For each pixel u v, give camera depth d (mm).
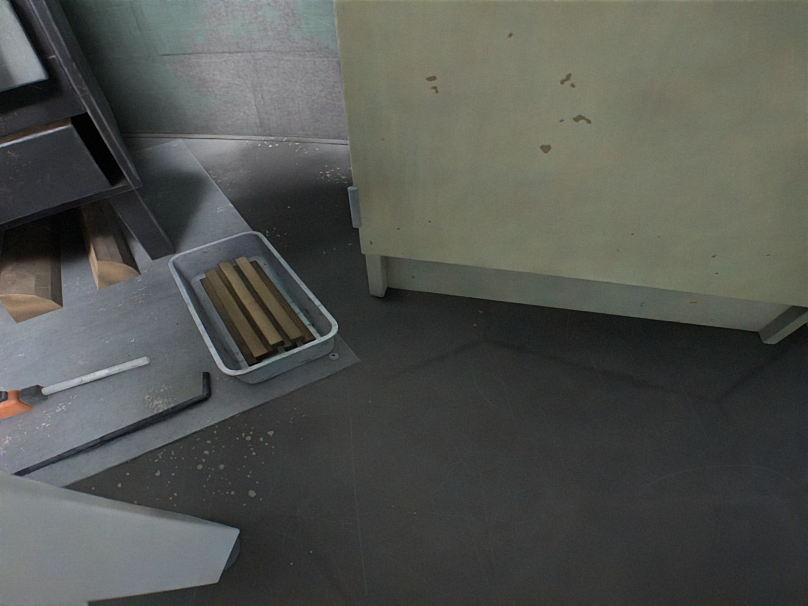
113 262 488
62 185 389
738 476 323
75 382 379
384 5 212
